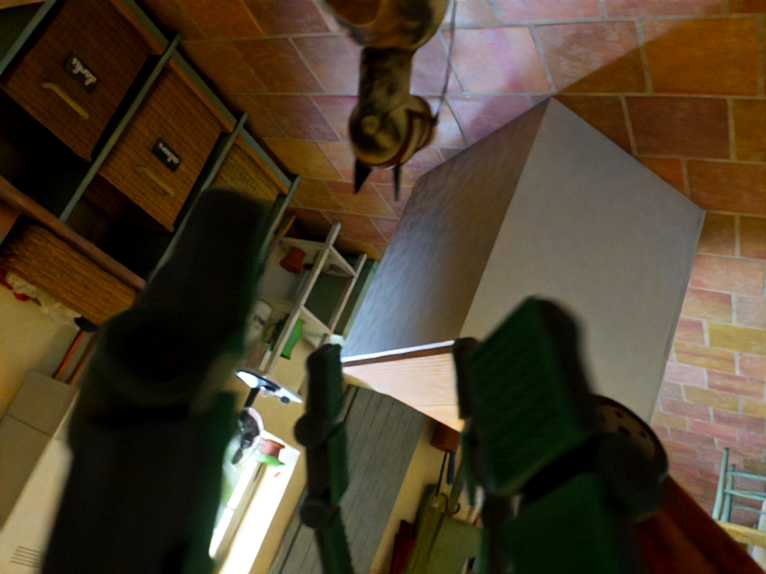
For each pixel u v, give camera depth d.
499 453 0.135
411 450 4.844
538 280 1.784
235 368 0.101
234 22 2.175
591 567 0.107
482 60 1.896
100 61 2.125
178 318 0.096
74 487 0.083
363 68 0.355
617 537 0.109
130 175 2.269
